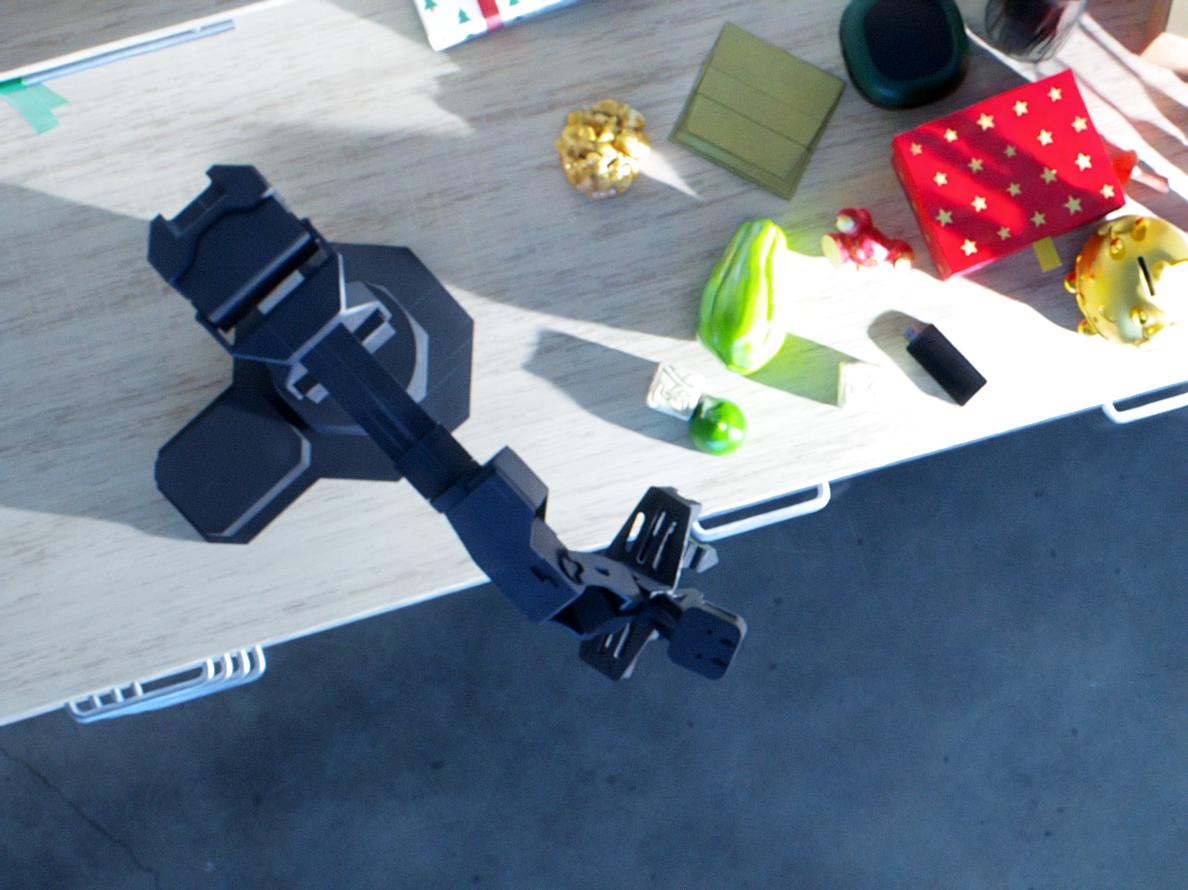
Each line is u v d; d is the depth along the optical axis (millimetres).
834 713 2954
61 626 1919
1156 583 3032
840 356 2044
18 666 1913
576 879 2896
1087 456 3006
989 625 2990
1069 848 3024
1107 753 3028
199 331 1932
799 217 2032
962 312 2065
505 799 2874
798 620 2939
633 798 2907
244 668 2206
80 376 1913
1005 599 2992
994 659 2993
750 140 2012
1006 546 2990
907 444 2060
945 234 1970
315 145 1945
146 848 2787
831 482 2859
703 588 2913
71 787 2766
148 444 1927
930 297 2058
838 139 2036
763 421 2033
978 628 2987
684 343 2016
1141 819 3042
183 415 1932
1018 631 2998
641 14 1996
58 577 1917
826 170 2035
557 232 1990
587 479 2004
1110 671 3025
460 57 1966
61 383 1910
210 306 1511
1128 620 3027
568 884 2895
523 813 2880
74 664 1922
